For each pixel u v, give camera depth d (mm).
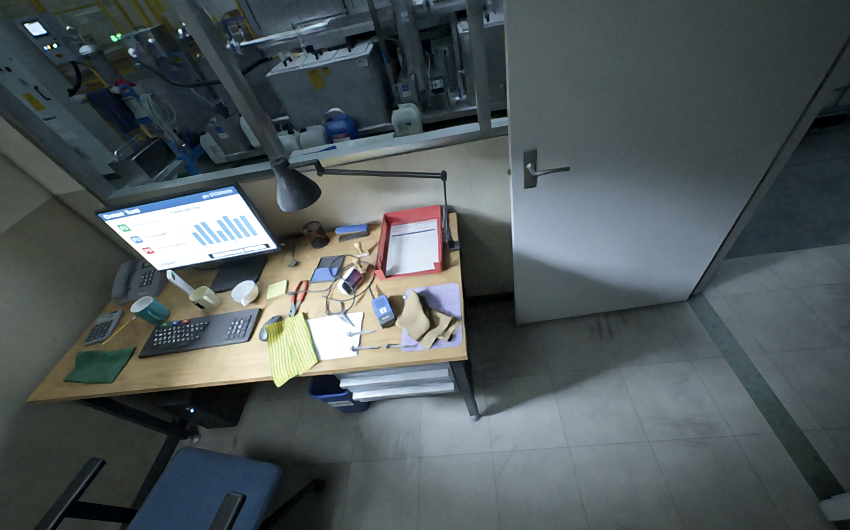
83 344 1289
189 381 1092
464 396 1317
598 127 1022
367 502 1393
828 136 2463
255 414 1759
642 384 1515
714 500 1202
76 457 1315
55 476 1247
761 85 956
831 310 1590
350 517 1367
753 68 921
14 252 1222
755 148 1106
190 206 1151
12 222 1228
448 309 1100
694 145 1085
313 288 1289
